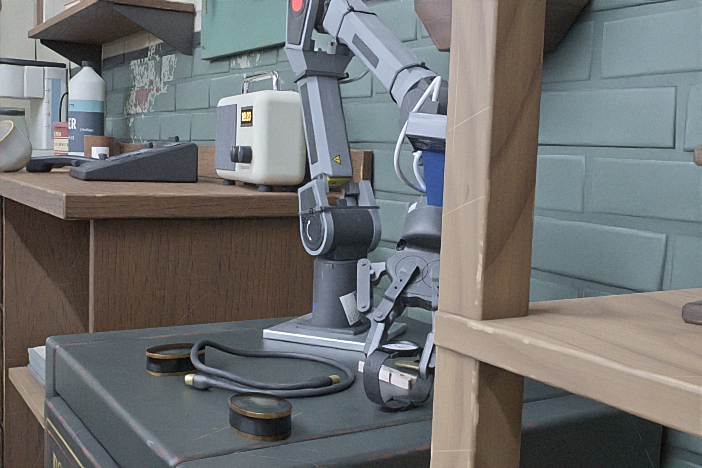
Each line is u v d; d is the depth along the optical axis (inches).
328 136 40.29
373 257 50.89
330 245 38.90
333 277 39.34
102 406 29.78
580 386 15.75
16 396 68.27
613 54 34.94
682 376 14.26
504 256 18.71
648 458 31.57
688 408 13.73
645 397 14.47
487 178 18.25
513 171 18.61
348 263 39.44
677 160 32.40
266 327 42.21
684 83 32.07
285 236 48.56
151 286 44.56
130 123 93.43
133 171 56.42
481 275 18.45
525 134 18.69
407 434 26.56
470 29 18.57
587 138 36.15
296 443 25.36
